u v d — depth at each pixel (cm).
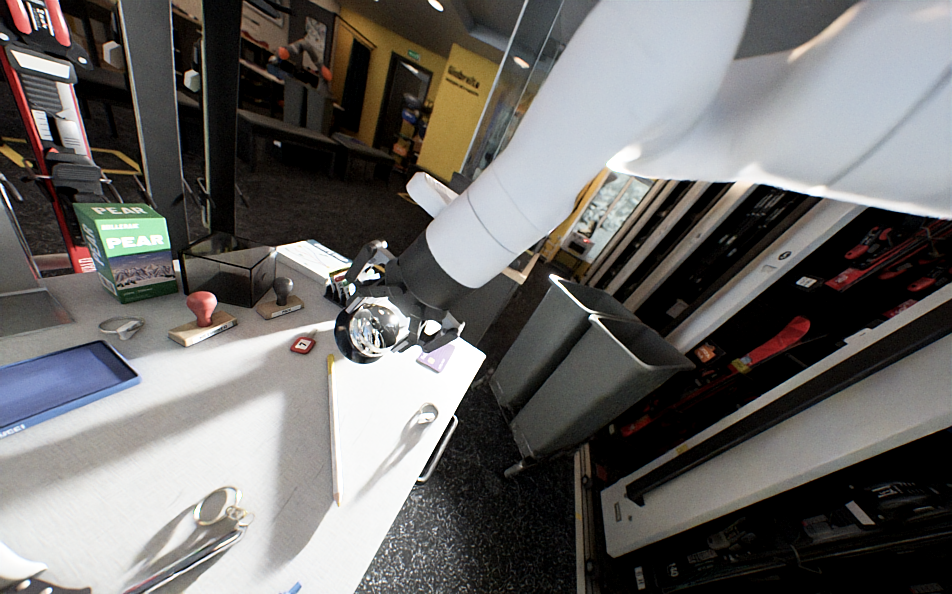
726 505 76.8
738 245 173.7
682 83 10.4
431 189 21.5
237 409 27.5
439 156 479.0
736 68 13.7
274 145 303.4
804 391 70.1
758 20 156.5
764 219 169.7
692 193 230.0
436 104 448.7
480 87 416.1
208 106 69.8
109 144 186.1
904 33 7.9
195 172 207.3
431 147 478.3
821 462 63.9
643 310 216.0
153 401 25.0
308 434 28.6
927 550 59.4
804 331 106.6
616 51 10.9
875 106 8.5
